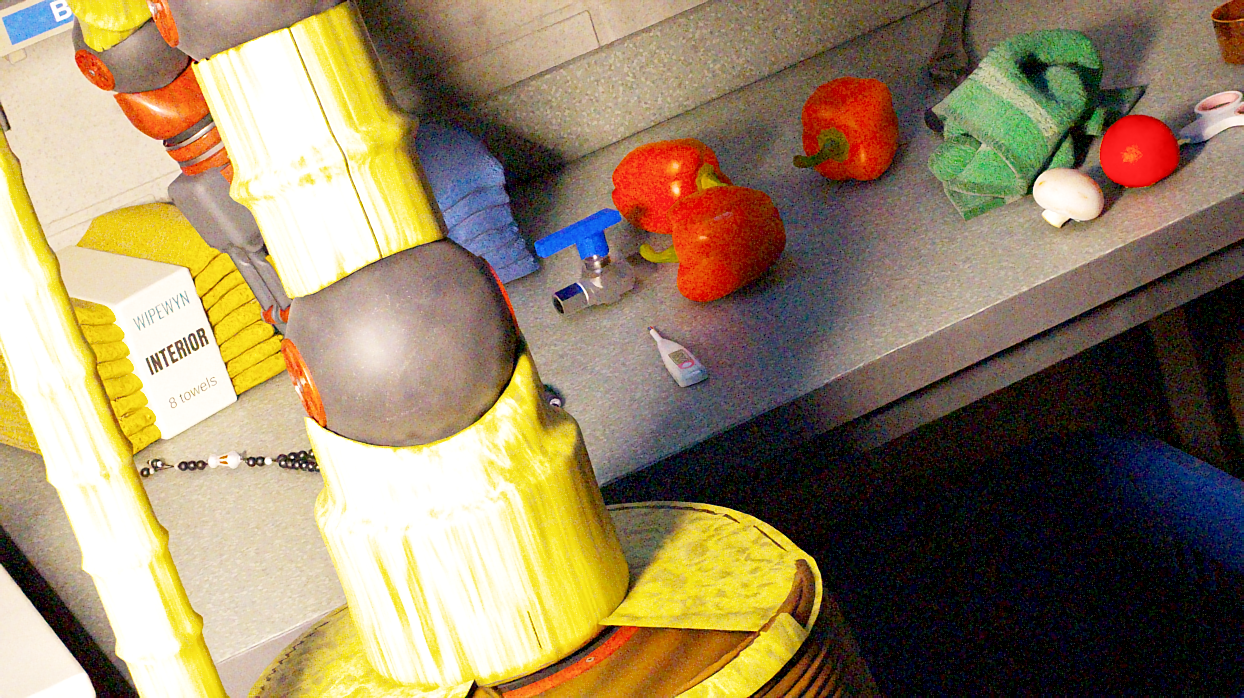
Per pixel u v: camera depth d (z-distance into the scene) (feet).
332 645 7.130
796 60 10.464
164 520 8.726
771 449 8.263
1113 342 11.188
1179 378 11.019
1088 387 11.193
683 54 10.326
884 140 9.356
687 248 8.865
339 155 6.510
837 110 9.333
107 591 6.421
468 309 6.587
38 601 9.814
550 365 8.892
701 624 6.645
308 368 6.607
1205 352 11.324
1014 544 10.940
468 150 9.559
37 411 6.288
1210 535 10.456
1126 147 8.695
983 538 11.196
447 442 6.637
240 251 8.207
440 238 6.654
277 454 8.899
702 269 8.874
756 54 10.412
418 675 6.752
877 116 9.336
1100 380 11.203
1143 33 9.810
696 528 7.126
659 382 8.579
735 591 6.800
